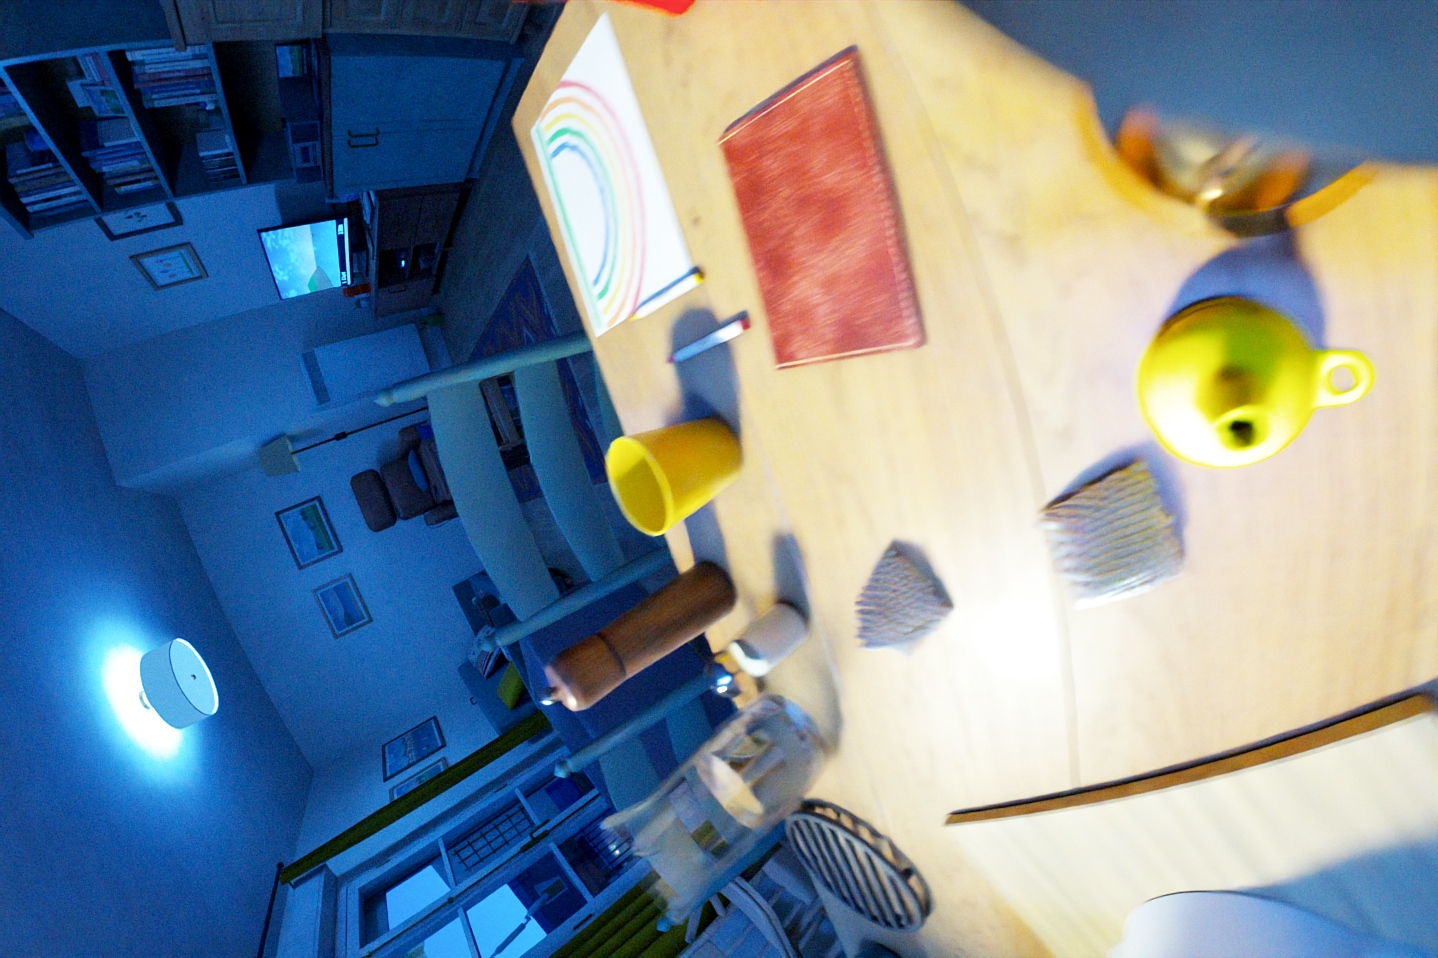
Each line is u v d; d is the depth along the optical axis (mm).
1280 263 107
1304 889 131
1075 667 213
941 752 304
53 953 626
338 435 3275
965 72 155
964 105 161
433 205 2116
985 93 153
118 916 907
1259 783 143
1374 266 87
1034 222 162
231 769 2175
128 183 1158
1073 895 238
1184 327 125
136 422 2247
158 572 2342
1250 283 116
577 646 349
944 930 378
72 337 1830
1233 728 158
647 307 348
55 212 1026
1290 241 103
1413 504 94
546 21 1348
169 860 1293
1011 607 232
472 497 616
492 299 2525
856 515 289
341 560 3840
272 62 1244
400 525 4193
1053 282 166
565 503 686
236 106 1323
